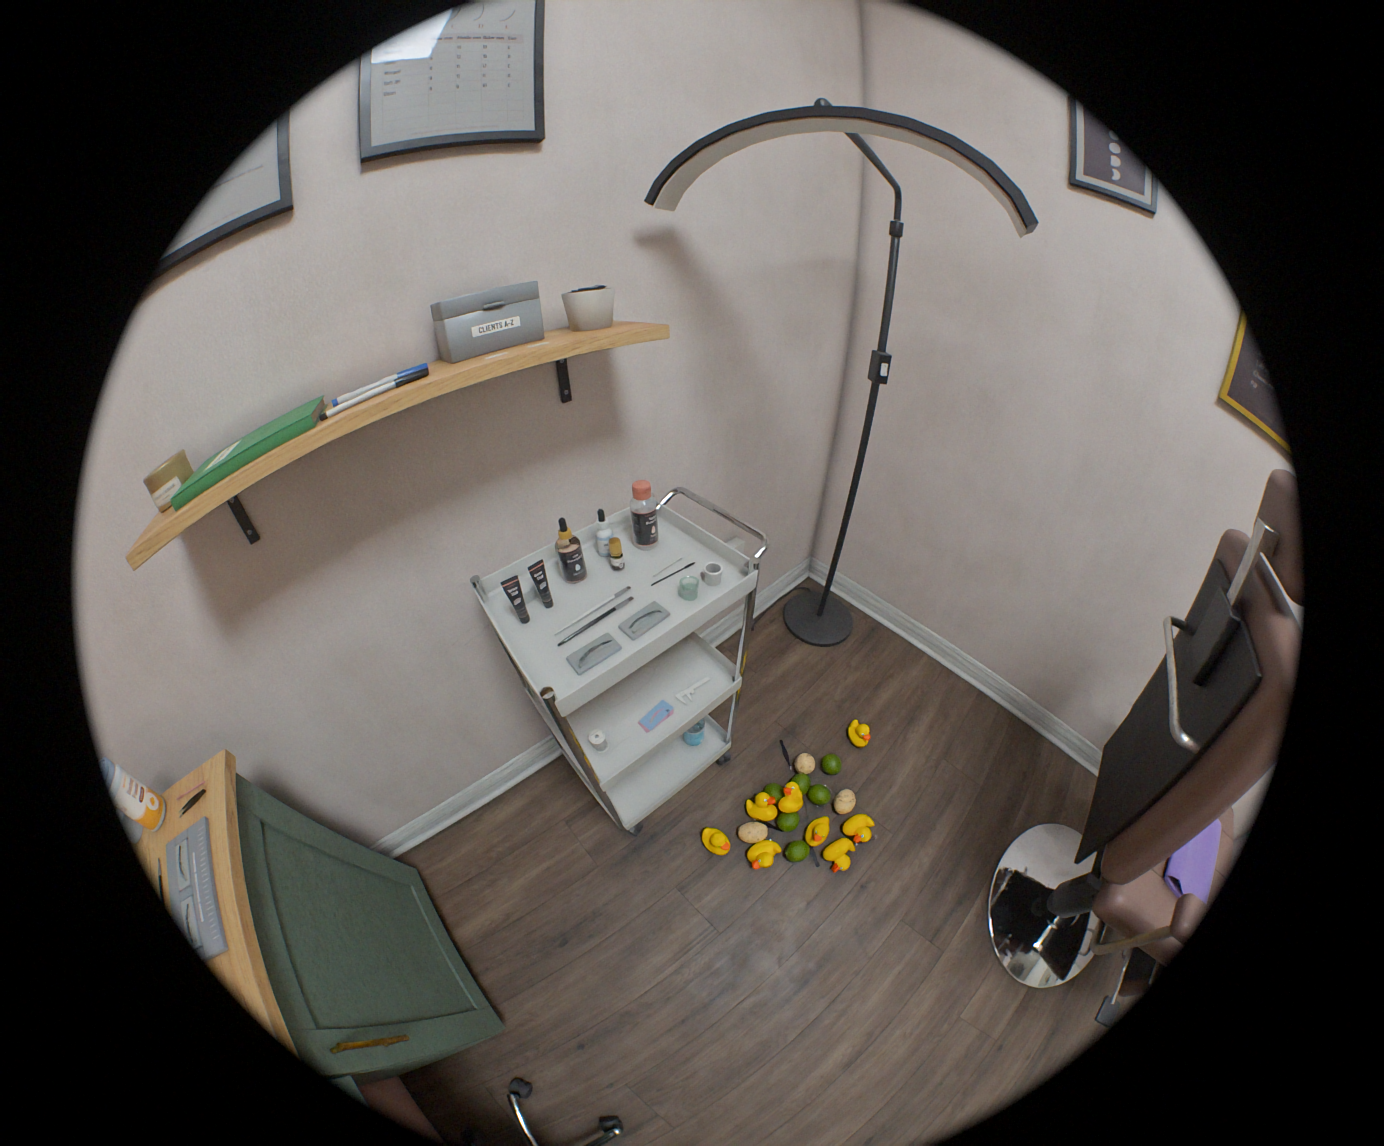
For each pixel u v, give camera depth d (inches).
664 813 42.52
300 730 22.44
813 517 64.69
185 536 11.80
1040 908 25.91
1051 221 19.51
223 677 16.15
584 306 19.81
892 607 61.73
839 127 11.97
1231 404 12.42
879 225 33.99
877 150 27.42
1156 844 10.24
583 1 7.45
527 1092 15.95
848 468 57.06
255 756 19.47
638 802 40.67
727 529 49.63
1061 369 27.74
